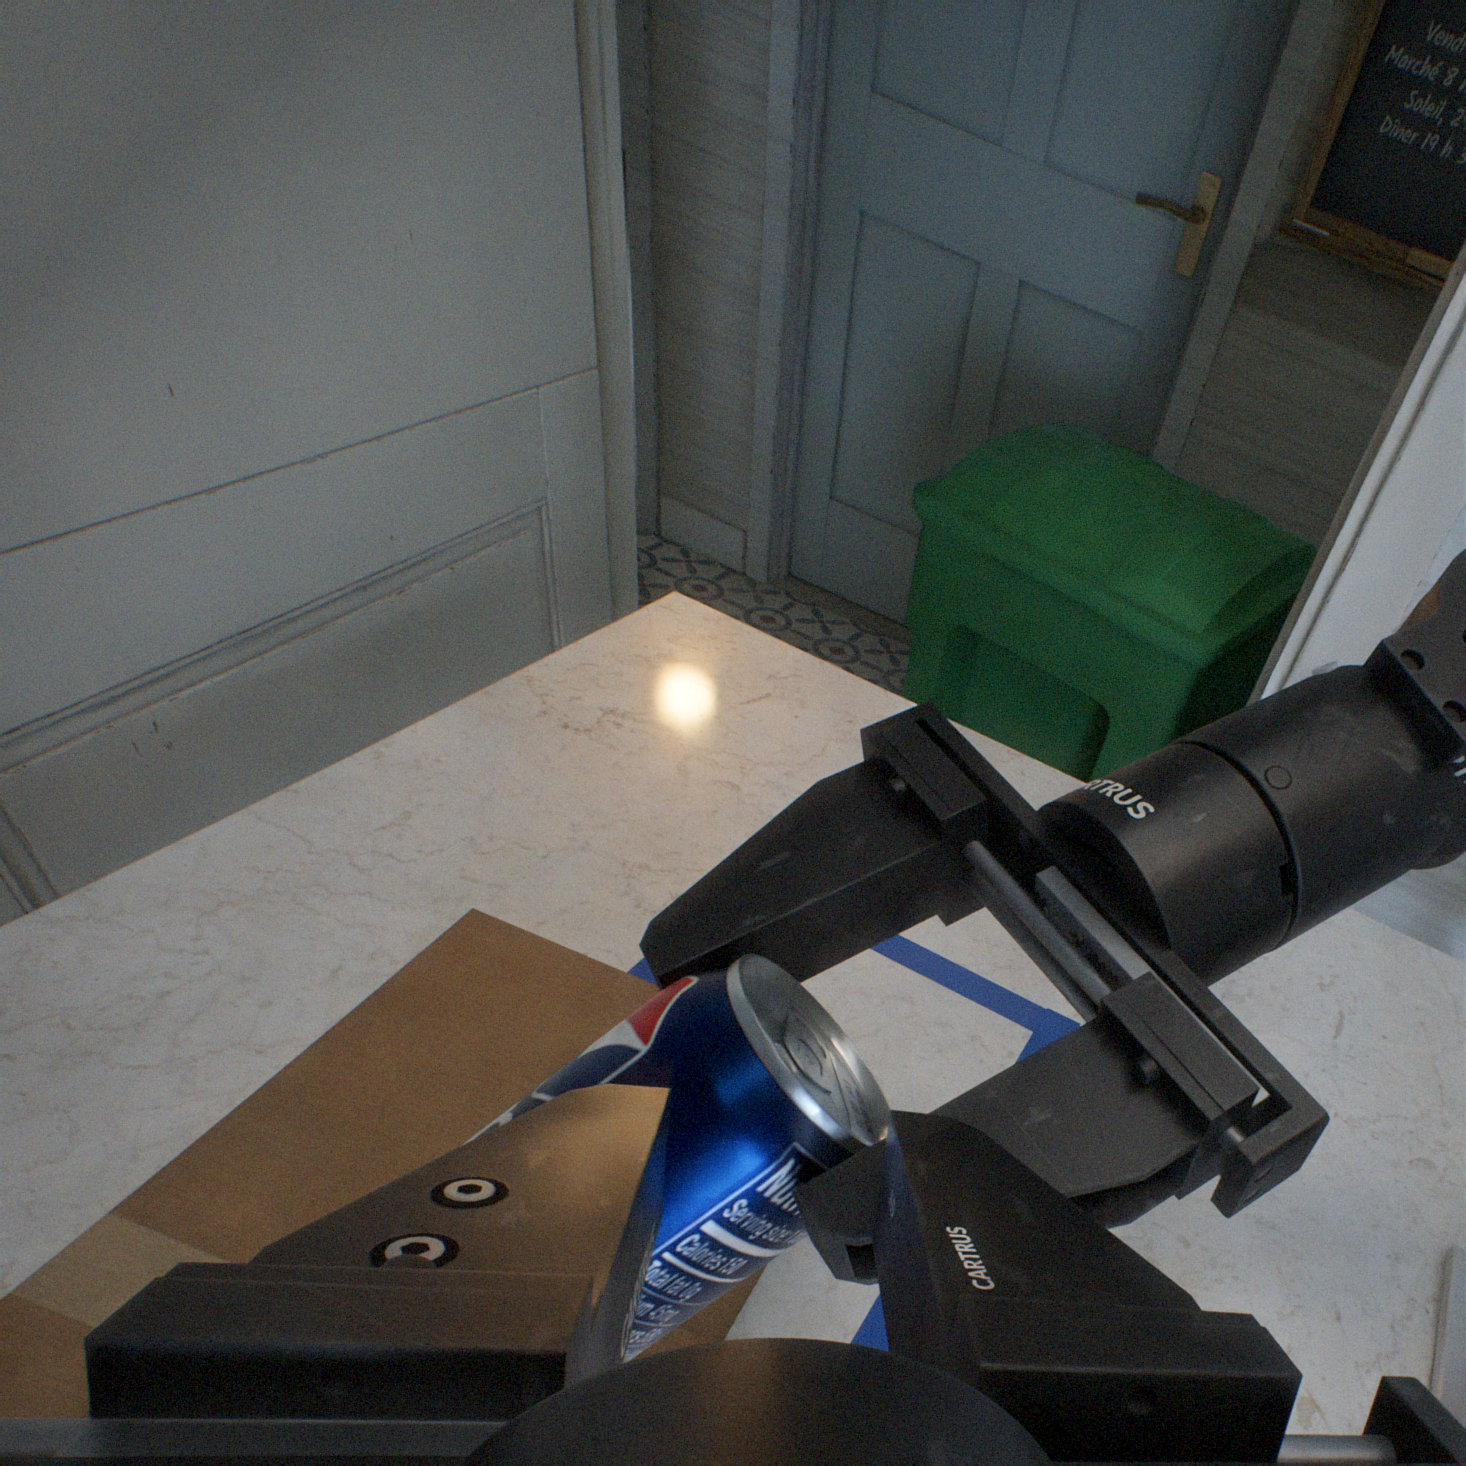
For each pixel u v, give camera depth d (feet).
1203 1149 0.660
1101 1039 0.674
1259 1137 0.635
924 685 5.158
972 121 6.468
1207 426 6.799
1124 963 0.712
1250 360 6.476
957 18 6.188
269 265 2.515
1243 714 0.793
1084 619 4.490
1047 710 5.252
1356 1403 1.993
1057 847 0.764
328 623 3.092
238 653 2.863
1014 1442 0.259
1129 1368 0.322
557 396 3.595
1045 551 4.443
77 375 2.232
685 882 2.463
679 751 2.789
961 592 4.743
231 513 2.657
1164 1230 2.149
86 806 2.618
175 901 2.057
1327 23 5.398
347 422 2.870
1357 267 5.997
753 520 8.414
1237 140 6.030
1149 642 4.348
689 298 7.504
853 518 8.394
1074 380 7.179
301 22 2.378
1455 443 2.953
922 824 0.776
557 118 3.149
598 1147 0.457
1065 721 5.232
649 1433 0.217
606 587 4.322
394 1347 0.269
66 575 2.358
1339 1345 2.071
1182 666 4.372
